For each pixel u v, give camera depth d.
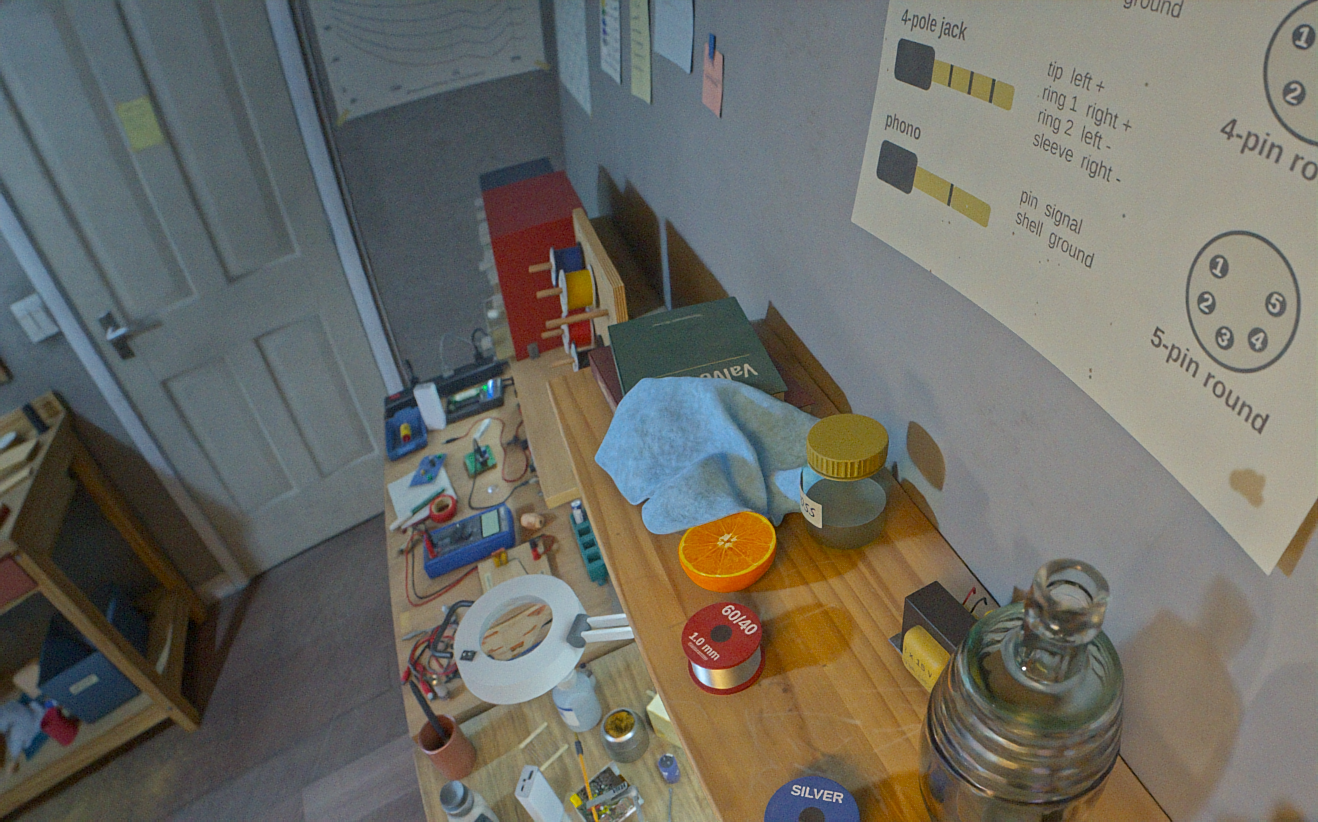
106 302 0.859
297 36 0.809
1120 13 0.245
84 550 1.157
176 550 1.429
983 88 0.329
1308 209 0.238
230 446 1.399
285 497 1.657
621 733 0.954
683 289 0.947
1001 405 0.459
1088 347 0.368
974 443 0.503
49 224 0.636
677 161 0.774
